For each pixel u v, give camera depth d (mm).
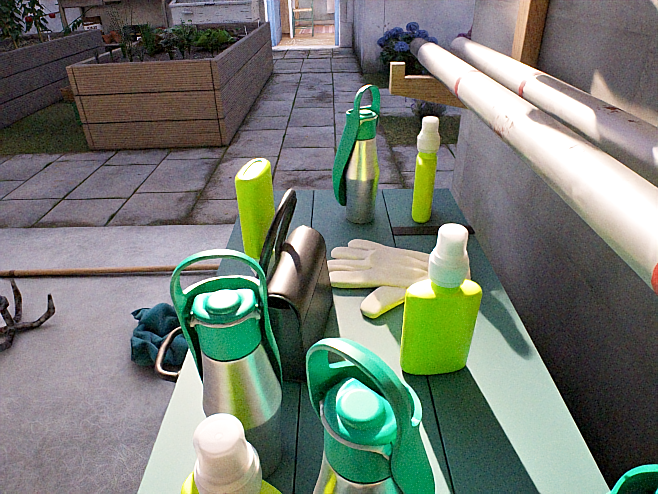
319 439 480
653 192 321
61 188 2221
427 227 873
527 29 896
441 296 486
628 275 654
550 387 532
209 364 355
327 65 5114
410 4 4280
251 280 363
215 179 2268
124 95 2532
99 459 943
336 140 2766
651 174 431
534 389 530
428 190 848
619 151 482
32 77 3557
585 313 774
